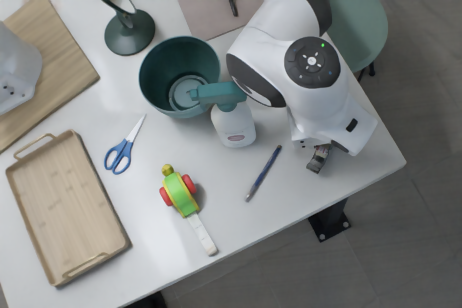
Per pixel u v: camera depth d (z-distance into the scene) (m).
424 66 1.819
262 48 0.657
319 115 0.670
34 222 0.997
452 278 1.584
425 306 1.568
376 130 0.978
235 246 0.942
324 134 0.728
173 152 1.012
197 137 1.016
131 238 0.969
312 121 0.706
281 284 1.646
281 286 1.644
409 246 1.634
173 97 1.032
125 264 0.955
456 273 1.587
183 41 0.980
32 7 1.154
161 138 1.024
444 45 1.836
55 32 1.121
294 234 1.691
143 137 1.029
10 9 1.177
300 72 0.610
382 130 0.977
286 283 1.646
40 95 1.075
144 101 1.053
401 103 1.786
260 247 1.691
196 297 1.664
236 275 1.672
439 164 1.704
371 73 1.809
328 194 0.952
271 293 1.641
